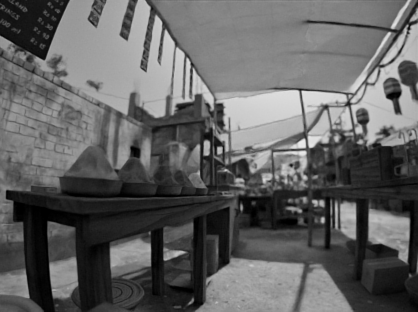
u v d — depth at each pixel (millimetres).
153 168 10258
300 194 3897
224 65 2226
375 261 1178
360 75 2086
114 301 634
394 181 858
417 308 692
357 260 1328
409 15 971
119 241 2674
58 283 1240
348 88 2461
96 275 445
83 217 430
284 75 2476
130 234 561
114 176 558
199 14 1492
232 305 1187
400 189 811
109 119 2632
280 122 4286
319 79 2412
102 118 2505
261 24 1550
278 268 1828
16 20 479
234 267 1935
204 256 1281
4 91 1261
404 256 1495
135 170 731
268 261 2063
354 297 1051
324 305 1043
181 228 4262
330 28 1508
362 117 2222
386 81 1517
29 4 510
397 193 838
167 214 788
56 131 1832
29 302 375
